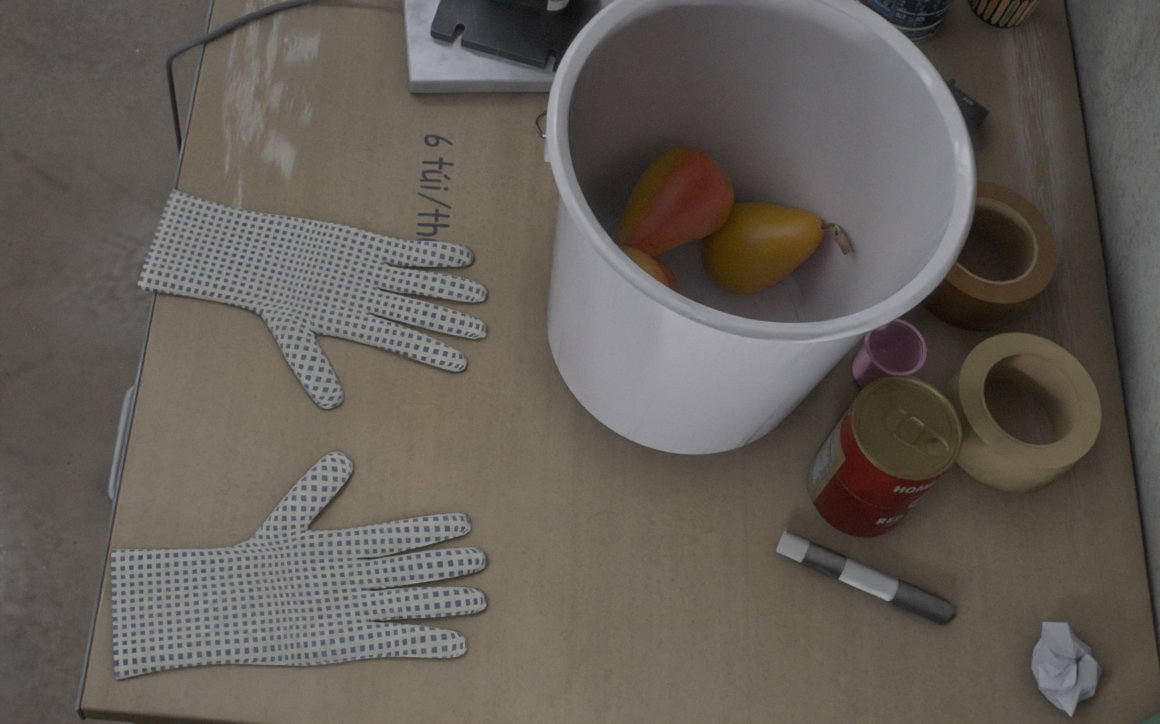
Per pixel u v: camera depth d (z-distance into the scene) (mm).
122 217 2139
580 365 1096
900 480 1039
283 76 1250
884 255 1075
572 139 1028
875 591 1102
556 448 1132
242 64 1250
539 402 1147
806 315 1209
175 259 1152
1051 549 1151
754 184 1187
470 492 1107
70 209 2133
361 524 1084
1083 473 1186
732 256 1153
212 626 1029
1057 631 1094
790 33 1047
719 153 1169
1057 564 1146
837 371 1196
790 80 1083
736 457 1150
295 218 1184
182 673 1018
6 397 1992
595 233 907
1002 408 1202
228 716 1009
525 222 1218
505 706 1039
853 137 1083
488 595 1073
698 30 1045
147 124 2215
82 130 2195
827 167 1123
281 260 1165
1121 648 1122
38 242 2103
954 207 958
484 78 1256
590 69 990
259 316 1147
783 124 1121
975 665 1100
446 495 1103
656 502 1124
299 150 1219
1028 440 1192
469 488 1108
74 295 2074
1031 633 1117
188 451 1090
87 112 2210
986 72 1360
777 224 1139
